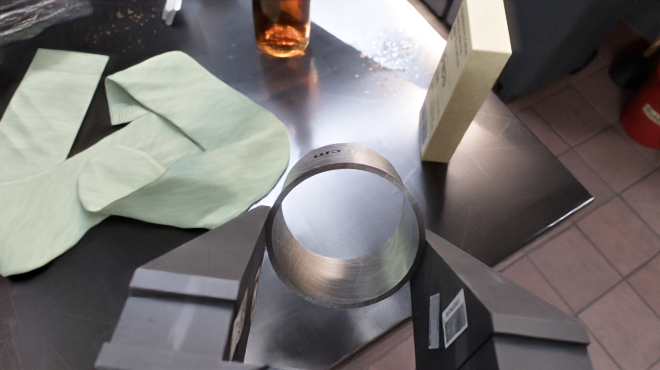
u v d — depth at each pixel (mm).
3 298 303
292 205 351
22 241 314
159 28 428
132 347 96
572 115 1621
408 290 326
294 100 399
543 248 1365
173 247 328
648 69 1651
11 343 290
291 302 315
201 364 95
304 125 387
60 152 356
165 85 390
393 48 438
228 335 106
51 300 304
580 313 1280
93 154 355
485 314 118
